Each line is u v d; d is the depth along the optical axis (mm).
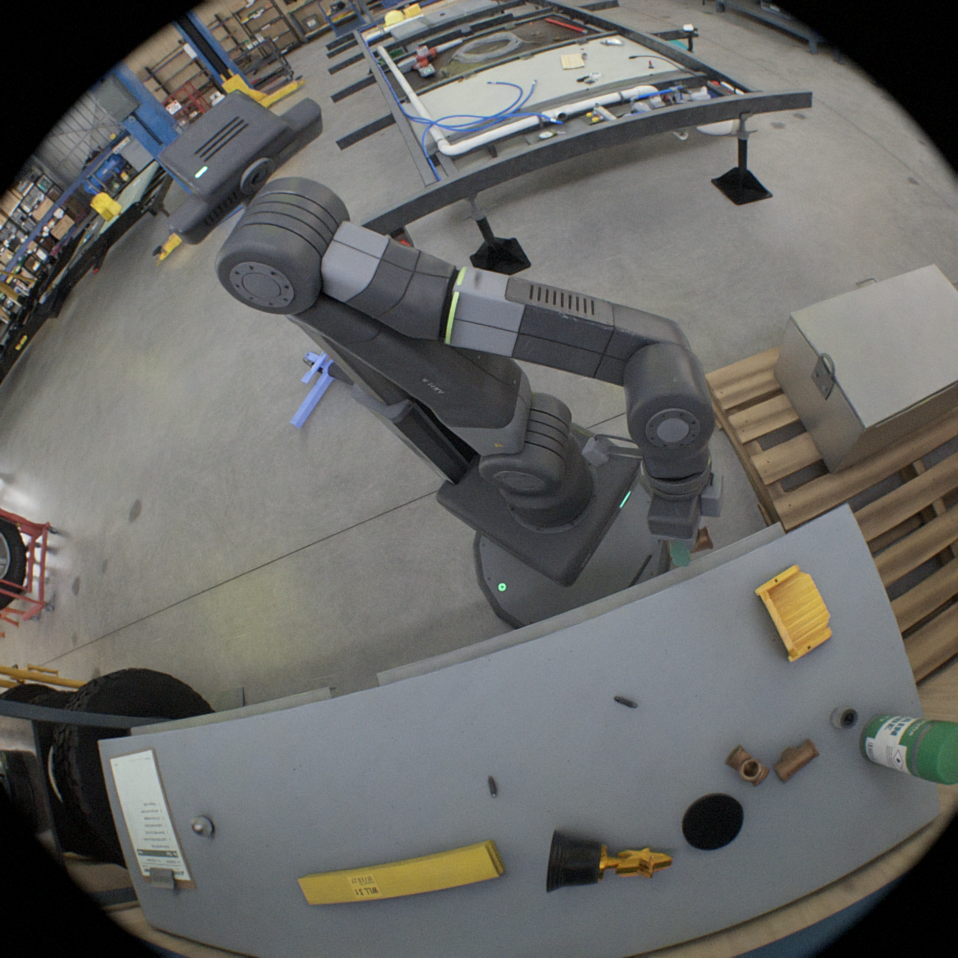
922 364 949
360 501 1906
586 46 2012
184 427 2484
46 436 3432
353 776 650
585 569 1308
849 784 437
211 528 2138
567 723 594
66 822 1131
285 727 710
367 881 551
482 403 546
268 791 679
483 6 2794
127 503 2475
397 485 1877
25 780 752
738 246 1778
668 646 589
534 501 767
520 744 602
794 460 1304
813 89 2029
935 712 726
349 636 1728
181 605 2053
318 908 579
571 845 484
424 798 610
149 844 701
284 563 1927
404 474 1884
